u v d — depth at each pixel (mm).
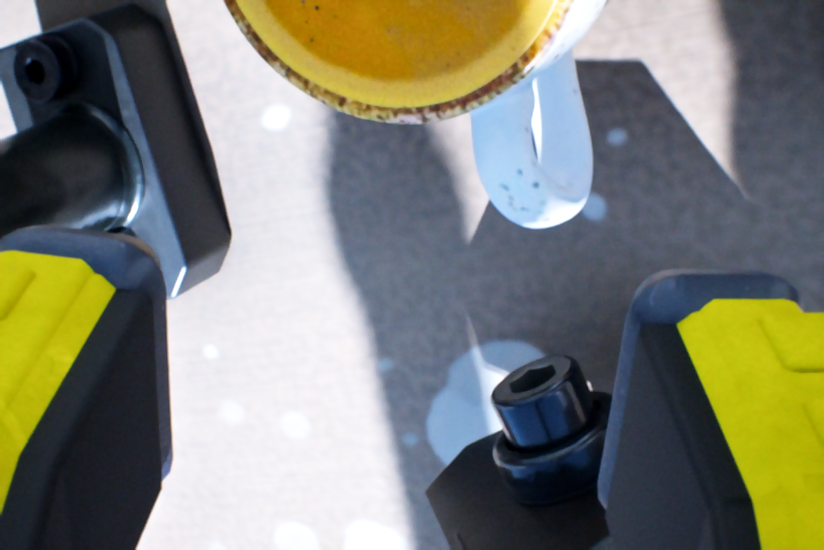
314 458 299
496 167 205
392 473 290
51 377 89
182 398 311
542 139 224
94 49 268
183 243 275
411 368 279
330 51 211
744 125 230
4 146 253
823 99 222
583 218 250
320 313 285
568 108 222
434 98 204
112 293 99
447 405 277
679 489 89
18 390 86
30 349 90
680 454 89
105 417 91
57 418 86
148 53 273
